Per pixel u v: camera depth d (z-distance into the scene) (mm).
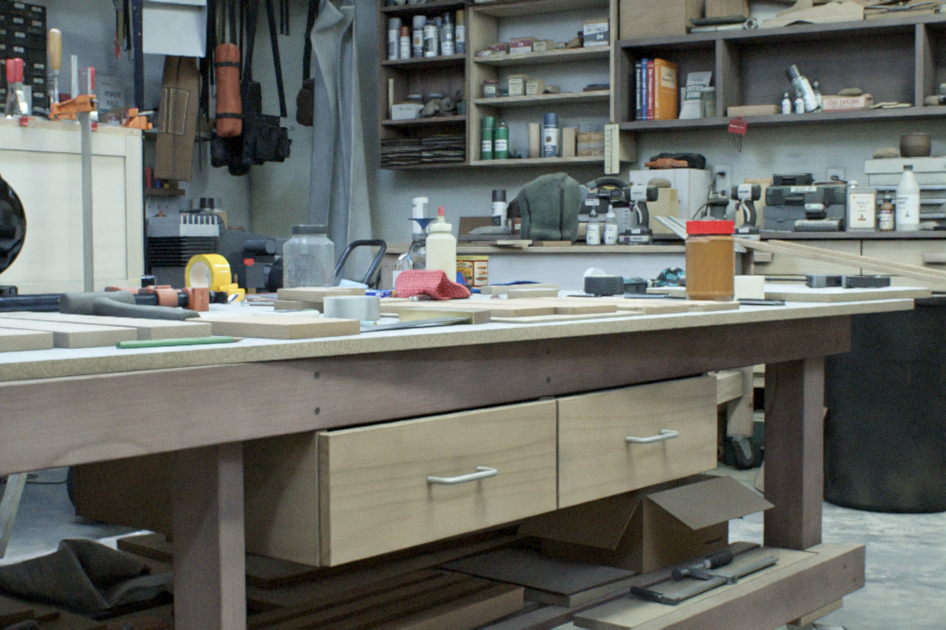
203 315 2221
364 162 6406
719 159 5950
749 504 2639
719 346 2370
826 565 2633
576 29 6254
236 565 1602
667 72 5907
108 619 2240
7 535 3244
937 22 5237
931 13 5245
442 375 1813
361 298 2023
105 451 1411
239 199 7192
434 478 1763
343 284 3121
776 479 2758
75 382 1381
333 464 1640
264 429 1577
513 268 5002
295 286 4369
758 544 2777
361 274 6370
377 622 2093
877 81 5586
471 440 1837
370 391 1710
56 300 2186
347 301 2021
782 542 2756
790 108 5577
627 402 2124
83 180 3474
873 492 4324
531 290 2805
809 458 2738
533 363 1965
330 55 6377
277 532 1695
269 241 4332
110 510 1916
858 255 5121
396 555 2566
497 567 2487
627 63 5948
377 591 2264
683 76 6007
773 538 2768
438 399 1809
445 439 1796
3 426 1320
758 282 2579
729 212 5939
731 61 5755
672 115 5965
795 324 2587
